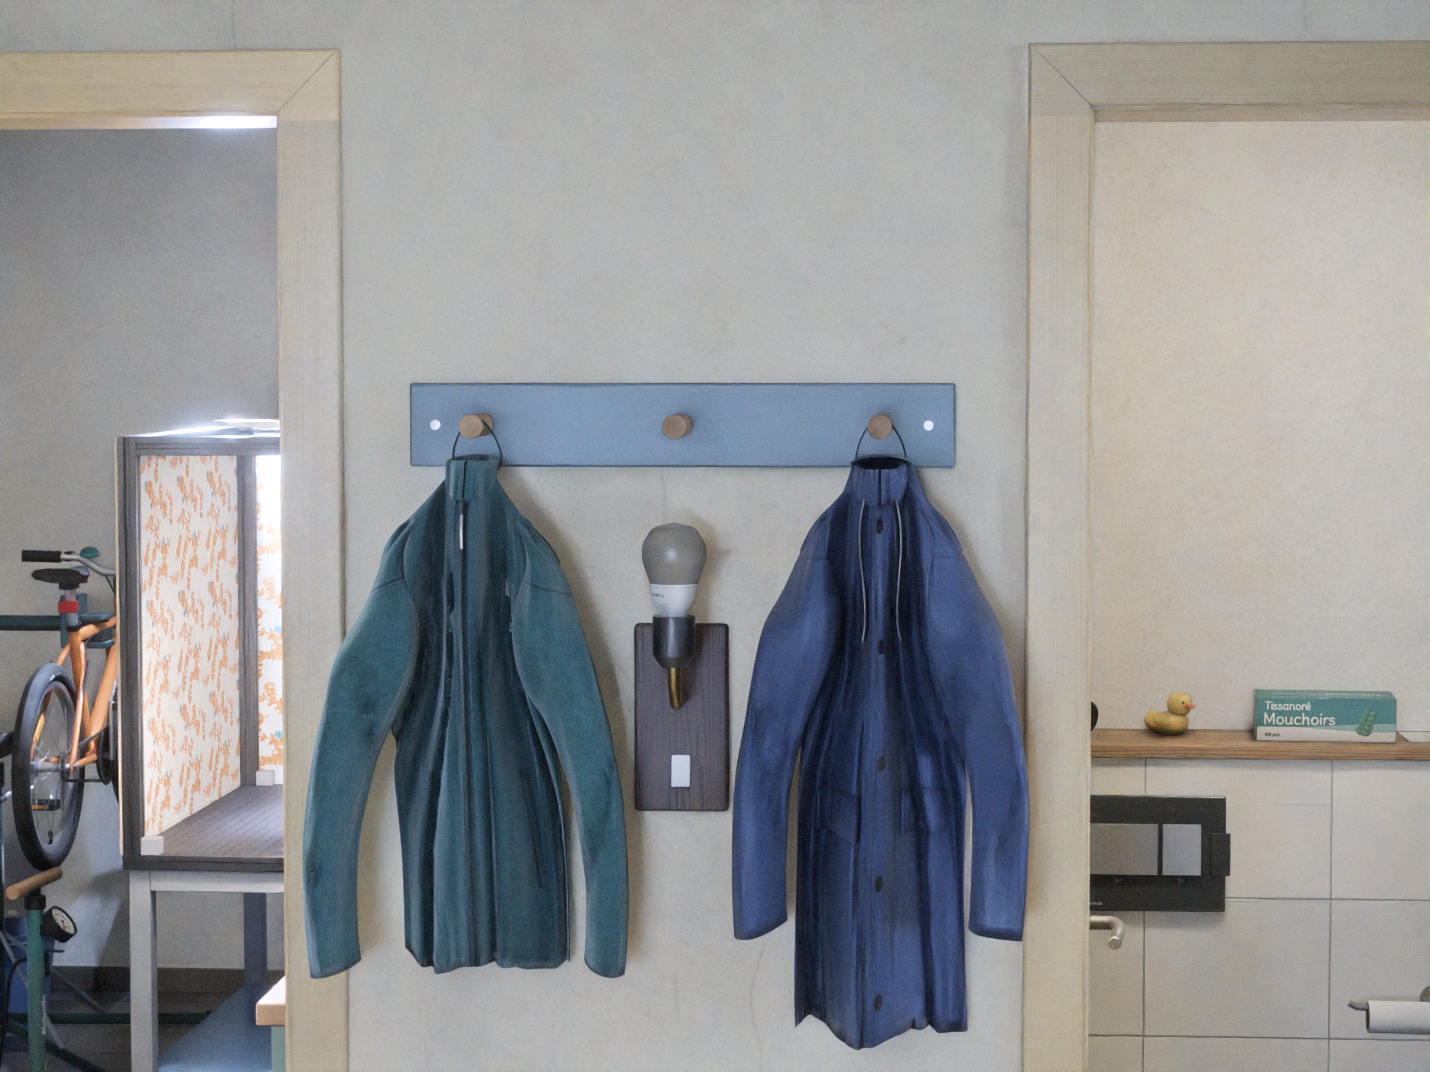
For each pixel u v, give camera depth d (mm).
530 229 2846
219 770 7207
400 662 2735
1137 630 5028
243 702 7395
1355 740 4853
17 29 2870
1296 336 4979
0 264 8335
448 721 2790
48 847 7126
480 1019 2896
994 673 2661
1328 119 2899
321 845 2739
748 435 2823
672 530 2737
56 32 2867
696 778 2848
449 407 2843
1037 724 2825
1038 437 2809
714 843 2869
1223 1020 4858
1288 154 4961
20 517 8375
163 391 8323
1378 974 4834
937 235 2818
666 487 2851
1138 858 4822
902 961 2766
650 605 2859
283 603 2883
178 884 6395
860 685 2756
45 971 6745
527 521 2752
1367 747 4802
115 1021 7828
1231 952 4850
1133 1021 4868
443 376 2860
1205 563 5013
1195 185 4976
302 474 2862
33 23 2869
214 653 7154
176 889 6396
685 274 2837
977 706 2680
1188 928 4853
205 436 6347
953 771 2808
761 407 2821
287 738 2879
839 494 2840
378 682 2734
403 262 2856
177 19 2858
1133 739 4894
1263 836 4834
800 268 2829
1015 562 2831
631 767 2870
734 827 2718
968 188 2813
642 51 2827
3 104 2861
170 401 8323
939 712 2791
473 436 2769
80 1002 8287
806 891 2844
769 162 2825
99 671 8385
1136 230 4987
